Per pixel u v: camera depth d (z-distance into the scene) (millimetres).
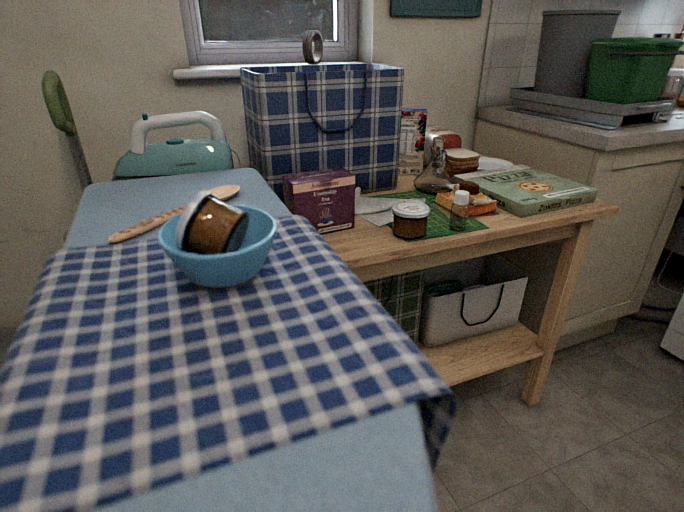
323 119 1092
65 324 483
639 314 2010
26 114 1168
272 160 1089
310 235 693
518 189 1165
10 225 1270
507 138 1596
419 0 1425
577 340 1807
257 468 332
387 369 423
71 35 1130
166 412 378
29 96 1153
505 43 1622
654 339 1848
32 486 312
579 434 1414
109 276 585
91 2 1116
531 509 1193
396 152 1216
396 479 324
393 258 930
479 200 1067
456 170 1316
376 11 1399
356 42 1535
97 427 364
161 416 375
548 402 1535
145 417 373
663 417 1476
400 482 322
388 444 351
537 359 1437
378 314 502
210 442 351
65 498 308
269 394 398
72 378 411
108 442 351
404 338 468
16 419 363
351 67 1276
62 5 1097
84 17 1124
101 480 321
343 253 909
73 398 390
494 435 1410
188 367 429
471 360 1363
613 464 1316
